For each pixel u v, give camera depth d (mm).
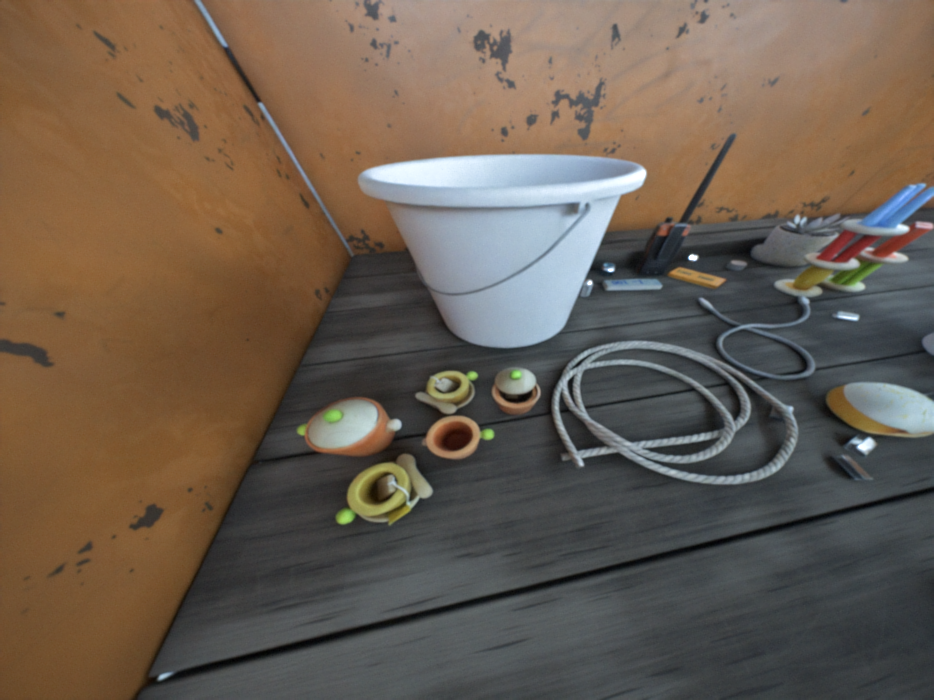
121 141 244
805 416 322
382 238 728
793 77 586
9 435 152
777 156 731
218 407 275
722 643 185
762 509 247
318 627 195
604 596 204
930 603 198
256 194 412
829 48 554
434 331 468
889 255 481
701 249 658
